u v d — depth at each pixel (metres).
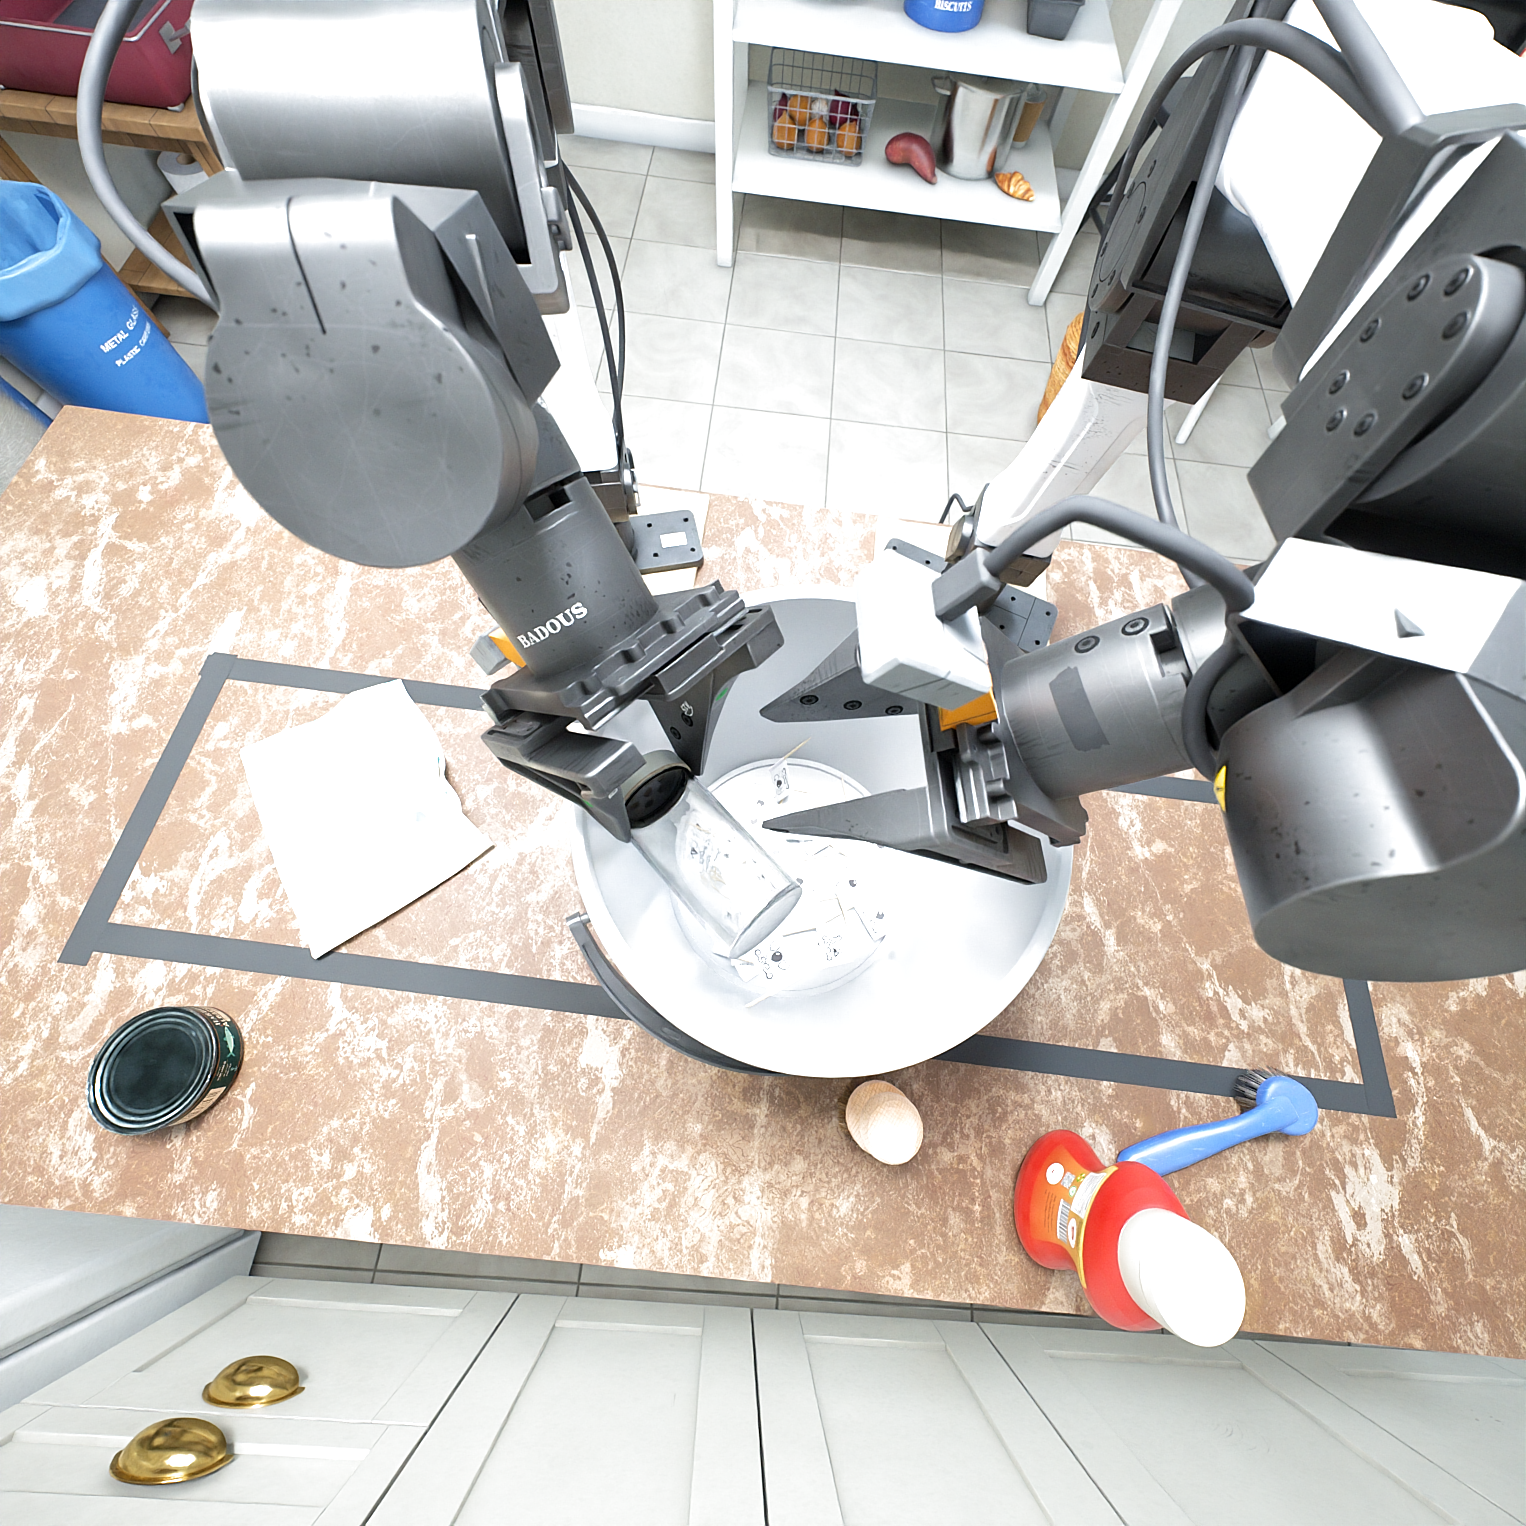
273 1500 0.560
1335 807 0.136
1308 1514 0.644
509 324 0.169
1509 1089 0.548
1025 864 0.257
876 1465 0.662
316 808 0.550
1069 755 0.211
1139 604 0.706
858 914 0.558
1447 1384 0.912
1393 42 0.185
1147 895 0.587
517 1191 0.473
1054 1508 0.613
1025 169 1.868
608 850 0.365
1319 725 0.147
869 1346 0.887
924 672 0.164
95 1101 0.449
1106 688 0.200
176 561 0.641
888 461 1.716
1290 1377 0.881
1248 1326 0.474
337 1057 0.496
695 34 1.893
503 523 0.181
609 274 1.903
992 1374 0.829
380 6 0.156
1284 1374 0.887
